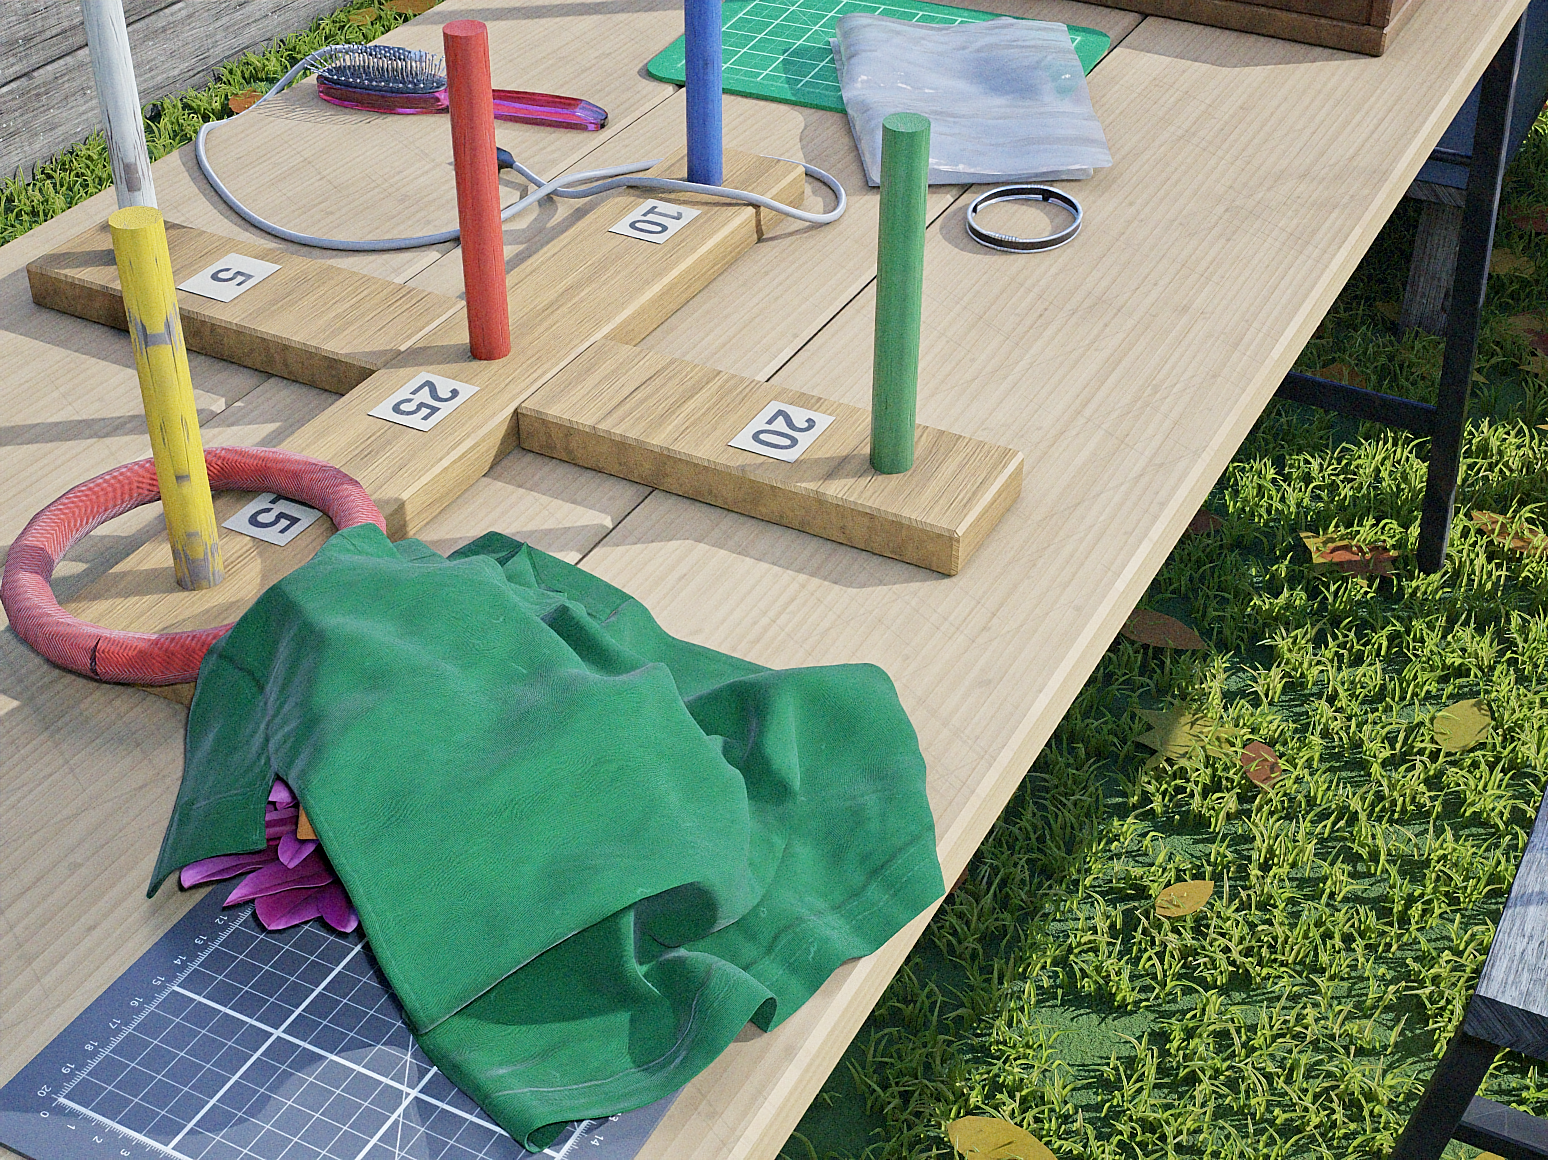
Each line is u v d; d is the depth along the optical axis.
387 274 1.053
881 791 0.722
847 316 1.022
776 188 1.087
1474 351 1.997
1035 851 1.797
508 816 0.632
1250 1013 1.680
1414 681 2.024
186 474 0.771
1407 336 2.510
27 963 0.674
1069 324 1.017
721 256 1.049
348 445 0.883
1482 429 2.329
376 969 0.669
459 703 0.662
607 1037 0.644
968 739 0.767
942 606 0.832
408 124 1.199
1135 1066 1.621
